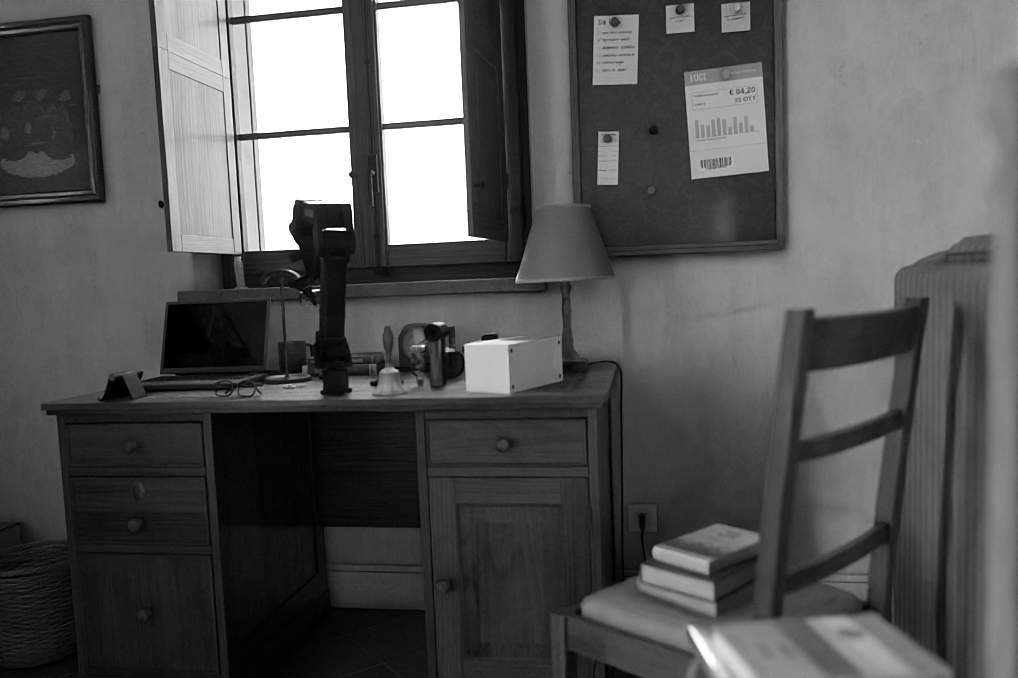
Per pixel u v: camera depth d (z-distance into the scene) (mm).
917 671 781
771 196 2352
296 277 2255
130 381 2068
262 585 2250
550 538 1882
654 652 1335
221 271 2880
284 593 2381
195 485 2018
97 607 2098
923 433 1618
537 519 1882
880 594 1435
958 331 1420
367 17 2663
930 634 1606
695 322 2433
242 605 2139
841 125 2314
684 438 2470
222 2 2711
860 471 2393
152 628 2076
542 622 1901
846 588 2417
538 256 2190
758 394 2421
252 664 2158
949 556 1491
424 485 1917
